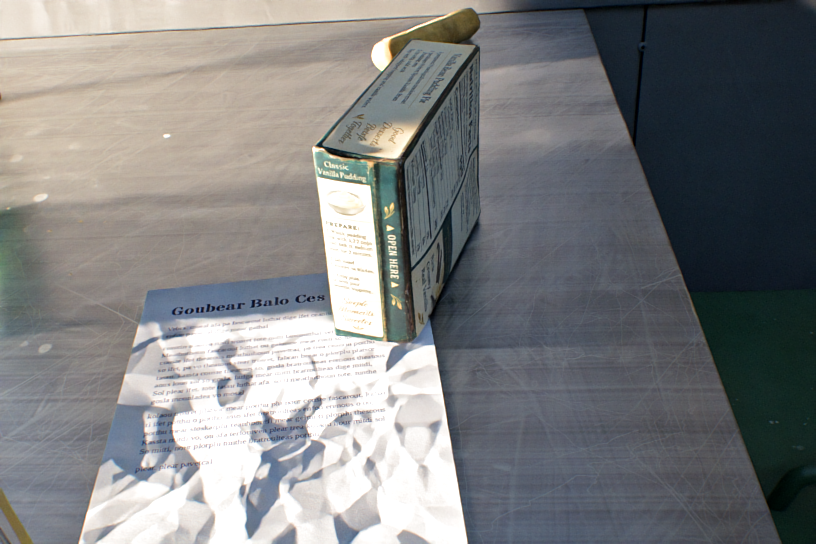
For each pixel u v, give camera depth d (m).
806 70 0.718
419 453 0.313
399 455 0.313
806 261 0.821
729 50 0.712
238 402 0.342
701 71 0.723
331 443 0.320
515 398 0.333
